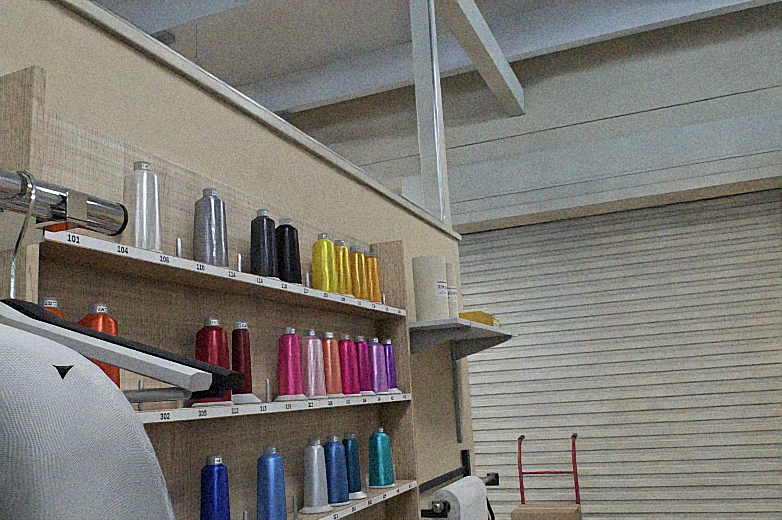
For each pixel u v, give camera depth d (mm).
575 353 4735
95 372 327
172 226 1193
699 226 4541
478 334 2430
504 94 4618
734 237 4450
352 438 1592
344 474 1496
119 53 1147
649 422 4489
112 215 634
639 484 4453
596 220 4804
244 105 1462
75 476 311
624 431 4535
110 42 1130
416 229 2438
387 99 5468
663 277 4587
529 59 5064
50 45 1011
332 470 1485
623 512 4466
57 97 1012
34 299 800
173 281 1157
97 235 1030
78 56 1060
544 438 4724
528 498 4706
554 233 4903
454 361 2618
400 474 1858
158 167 1177
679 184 4257
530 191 4625
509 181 4691
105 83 1108
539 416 4770
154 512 318
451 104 5250
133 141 1153
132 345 478
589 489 4576
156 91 1224
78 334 464
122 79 1146
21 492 311
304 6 4321
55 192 576
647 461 4463
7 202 539
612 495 4505
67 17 1048
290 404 1297
